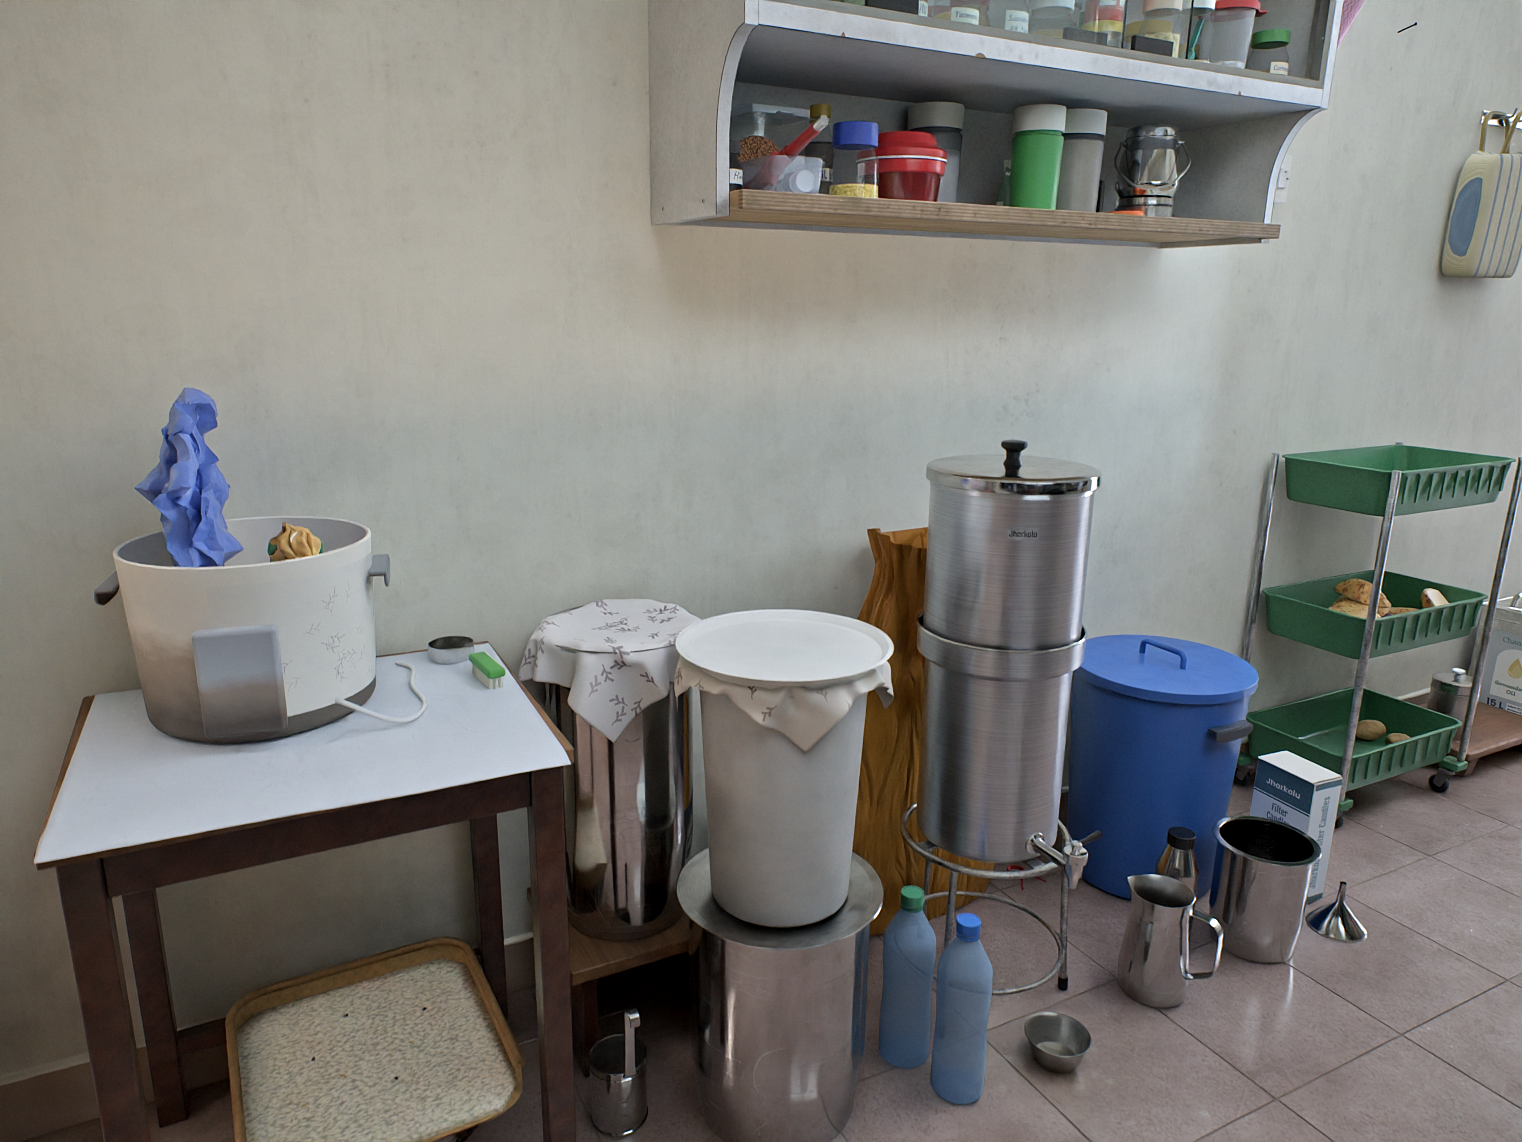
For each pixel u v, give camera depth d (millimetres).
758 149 1457
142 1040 1467
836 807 1304
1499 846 2241
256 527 1363
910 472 1868
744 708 1223
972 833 1573
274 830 1064
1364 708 2646
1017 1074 1559
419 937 1631
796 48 1336
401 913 1608
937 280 1798
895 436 1834
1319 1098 1521
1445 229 2430
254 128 1276
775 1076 1350
